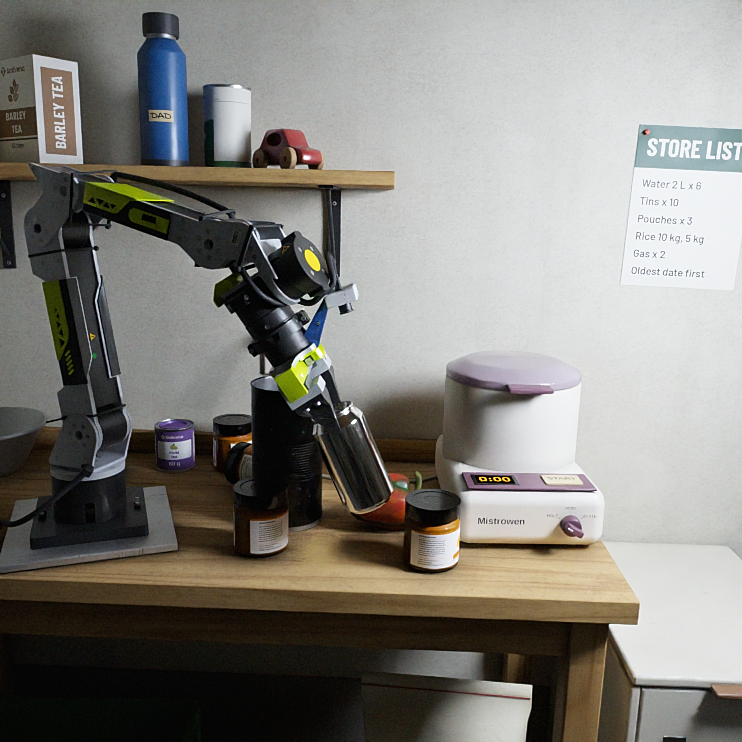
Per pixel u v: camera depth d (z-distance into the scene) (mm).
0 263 1270
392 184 1022
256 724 1441
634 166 1201
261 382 1041
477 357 1082
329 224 1156
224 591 862
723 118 1182
